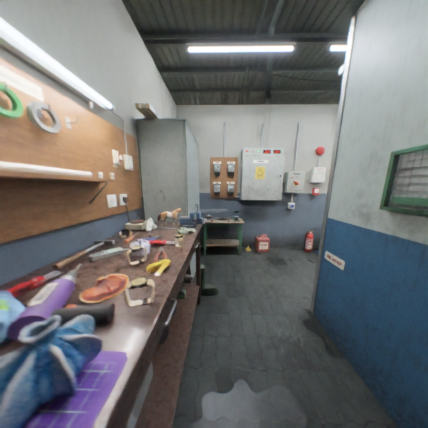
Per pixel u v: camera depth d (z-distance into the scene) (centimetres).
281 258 260.5
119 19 113.1
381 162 85.5
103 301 44.6
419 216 69.0
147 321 38.0
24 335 22.8
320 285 135.7
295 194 285.4
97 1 92.9
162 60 438.0
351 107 105.3
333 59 431.5
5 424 18.7
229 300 162.5
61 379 22.4
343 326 110.4
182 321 111.5
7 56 53.8
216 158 274.2
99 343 27.8
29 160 58.9
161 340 94.5
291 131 265.3
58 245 71.4
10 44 51.8
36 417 21.9
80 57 81.9
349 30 113.8
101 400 23.7
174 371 81.1
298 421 78.4
